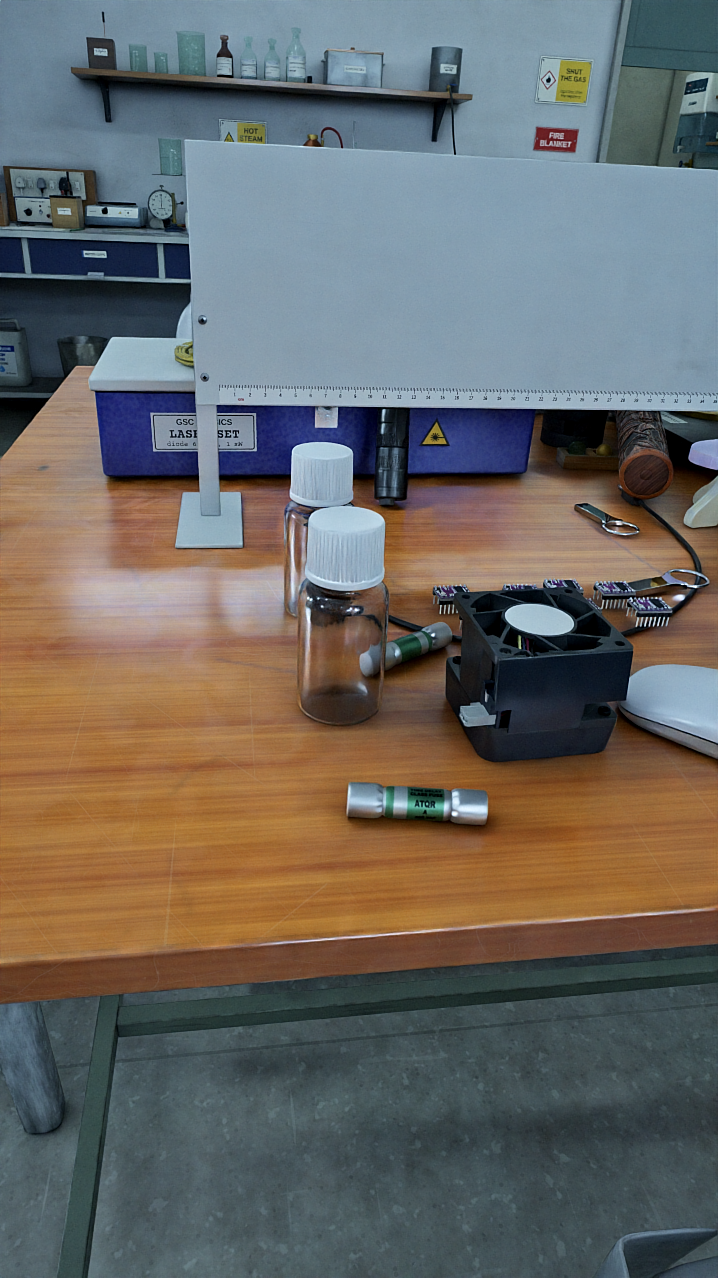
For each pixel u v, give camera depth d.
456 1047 1.069
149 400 0.623
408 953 0.274
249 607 0.469
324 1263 0.848
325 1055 1.051
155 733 0.359
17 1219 0.871
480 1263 0.854
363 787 0.312
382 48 3.471
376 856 0.299
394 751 0.355
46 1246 0.850
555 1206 0.906
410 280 0.523
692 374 0.578
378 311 0.530
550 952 0.284
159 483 0.652
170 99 3.456
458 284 0.528
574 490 0.683
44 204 3.298
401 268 0.519
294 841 0.304
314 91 3.395
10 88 3.366
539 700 0.334
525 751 0.351
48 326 3.809
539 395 0.570
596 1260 0.862
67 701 0.378
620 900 0.285
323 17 3.393
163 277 3.187
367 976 1.159
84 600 0.468
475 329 0.543
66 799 0.318
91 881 0.282
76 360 3.622
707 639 0.460
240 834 0.306
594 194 0.514
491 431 0.678
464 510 0.628
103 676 0.398
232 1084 1.012
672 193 0.520
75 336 3.760
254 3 3.341
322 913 0.274
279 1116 0.980
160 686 0.392
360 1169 0.931
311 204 0.495
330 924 0.270
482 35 3.497
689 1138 0.978
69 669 0.402
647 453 0.627
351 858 0.297
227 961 0.264
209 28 3.360
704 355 0.573
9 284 3.705
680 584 0.512
